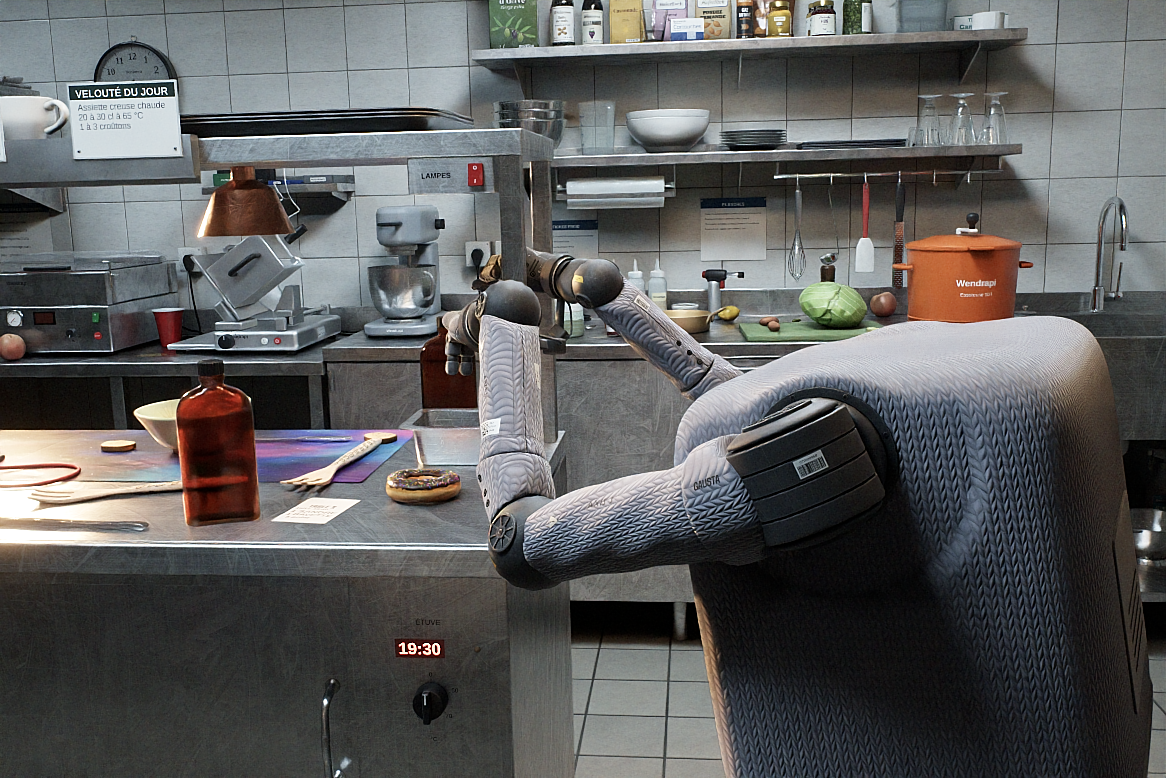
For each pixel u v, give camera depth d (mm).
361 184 3668
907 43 3156
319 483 1577
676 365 1546
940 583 880
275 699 1453
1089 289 3482
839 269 3552
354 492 1568
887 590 913
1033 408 842
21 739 1505
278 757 1468
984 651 872
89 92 1488
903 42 3147
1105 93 3375
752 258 3572
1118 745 871
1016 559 850
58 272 3294
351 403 3145
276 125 1510
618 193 3325
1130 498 3584
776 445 828
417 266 3417
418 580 1340
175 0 3625
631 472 3094
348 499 1532
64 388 3910
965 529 870
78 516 1482
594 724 2754
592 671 3059
